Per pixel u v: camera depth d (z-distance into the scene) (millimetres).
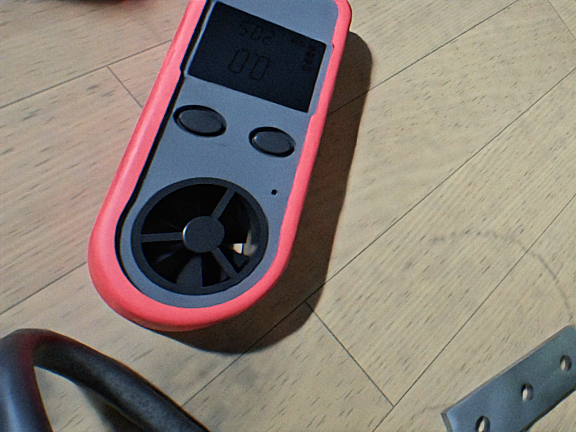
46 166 141
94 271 129
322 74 176
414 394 178
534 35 268
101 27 158
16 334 112
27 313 130
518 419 193
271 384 155
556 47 275
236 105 157
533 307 217
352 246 181
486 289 207
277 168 158
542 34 272
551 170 246
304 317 166
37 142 141
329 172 185
